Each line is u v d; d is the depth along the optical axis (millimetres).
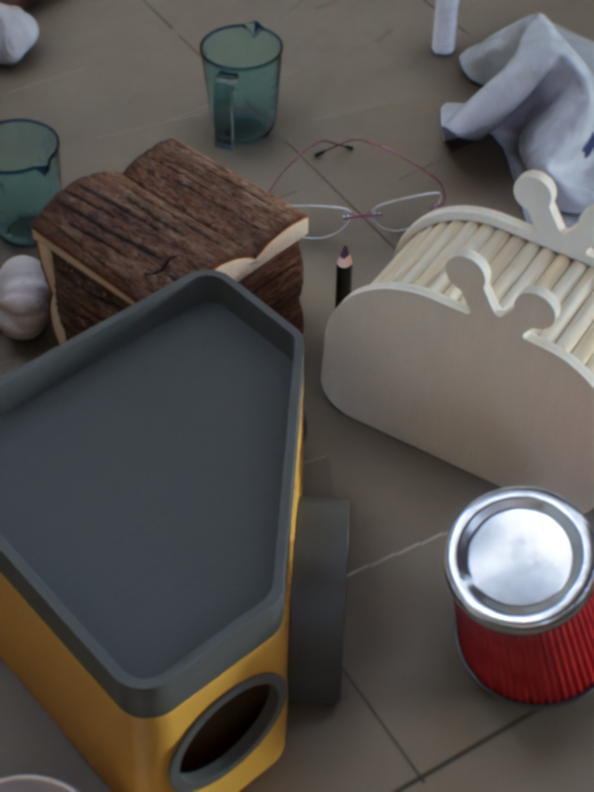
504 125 1041
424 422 797
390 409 807
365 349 784
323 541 665
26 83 1107
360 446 819
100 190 800
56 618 562
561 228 755
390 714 686
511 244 768
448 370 754
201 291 721
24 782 602
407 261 773
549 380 712
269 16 1185
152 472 639
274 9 1194
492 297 702
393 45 1151
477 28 1172
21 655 662
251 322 709
